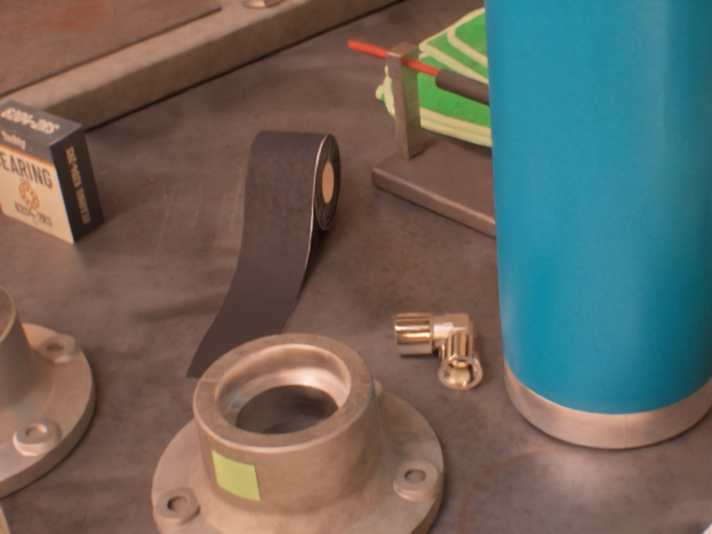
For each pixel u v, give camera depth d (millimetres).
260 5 817
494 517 504
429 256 644
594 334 496
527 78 453
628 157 454
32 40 797
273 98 782
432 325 575
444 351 560
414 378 572
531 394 532
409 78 671
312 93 784
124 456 542
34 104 736
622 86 439
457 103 739
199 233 672
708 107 454
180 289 634
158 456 541
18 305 631
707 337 513
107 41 788
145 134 757
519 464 526
